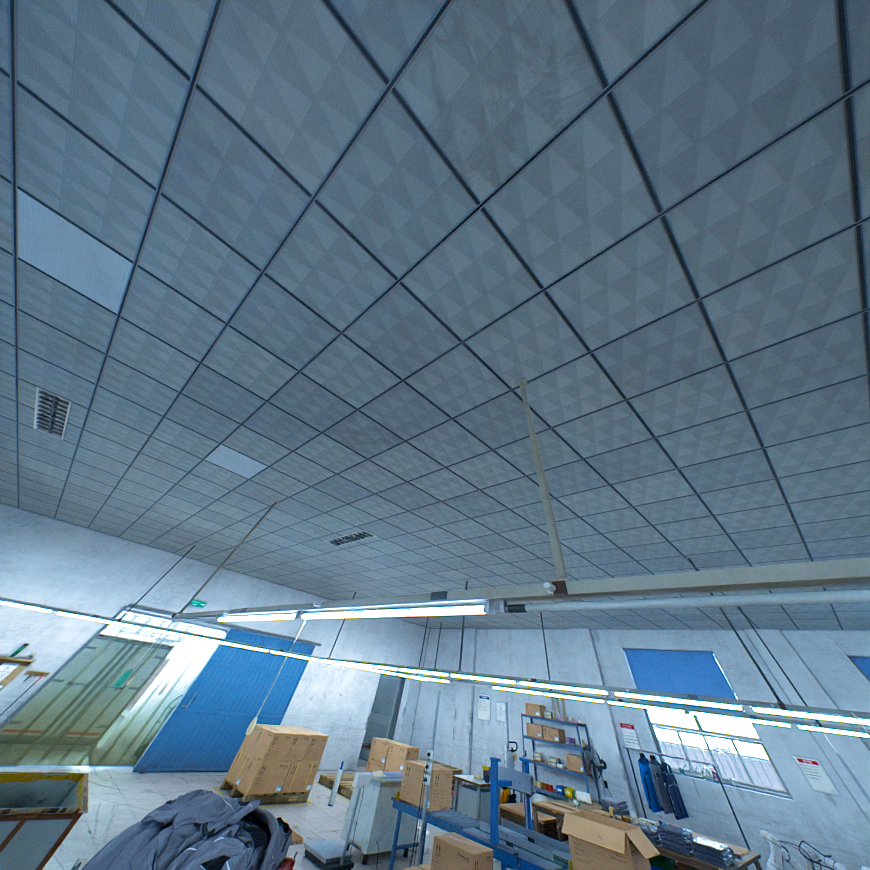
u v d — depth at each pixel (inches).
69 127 54.49
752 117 44.21
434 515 156.40
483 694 328.04
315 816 183.07
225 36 44.37
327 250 65.04
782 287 60.10
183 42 45.29
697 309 65.12
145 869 59.68
